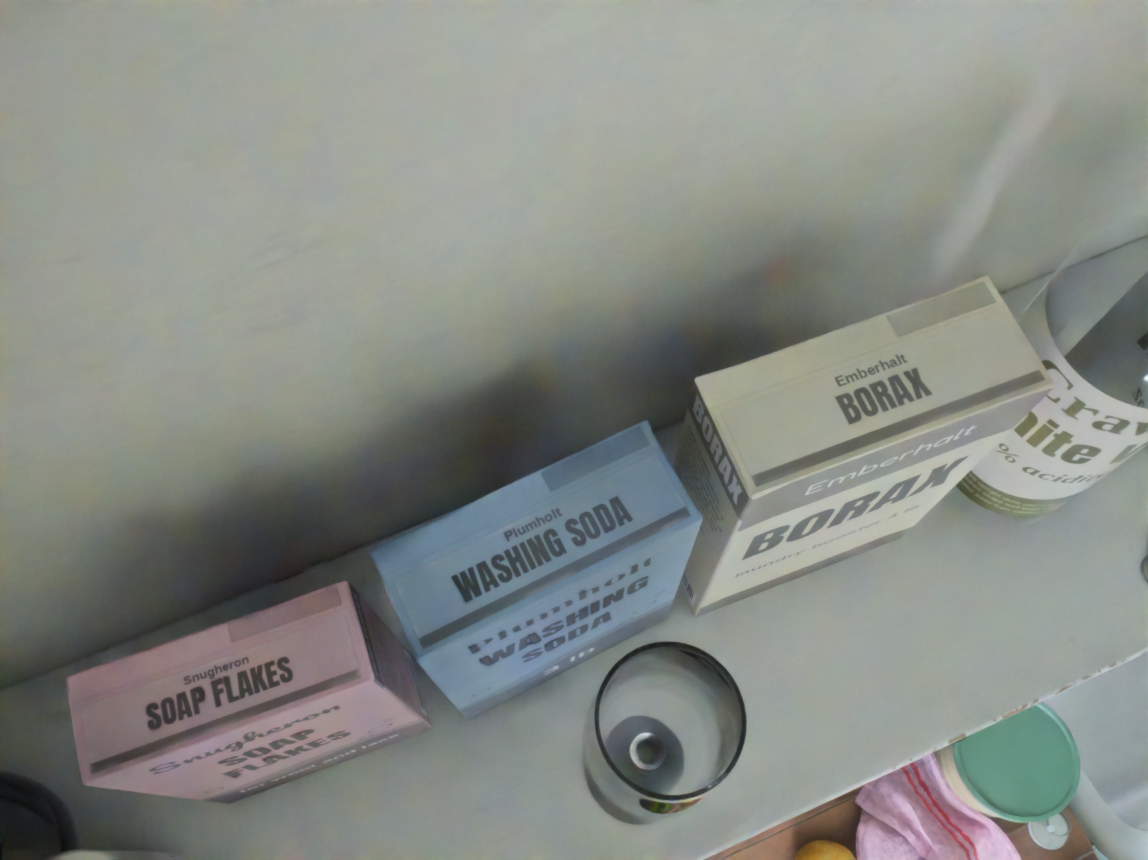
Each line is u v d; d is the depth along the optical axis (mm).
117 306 318
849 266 522
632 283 443
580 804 534
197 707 389
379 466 505
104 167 267
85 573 478
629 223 398
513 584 386
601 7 289
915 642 566
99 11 227
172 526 471
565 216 375
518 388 490
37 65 233
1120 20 412
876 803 1213
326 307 365
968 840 1170
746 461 384
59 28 227
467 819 532
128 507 438
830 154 413
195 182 285
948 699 554
